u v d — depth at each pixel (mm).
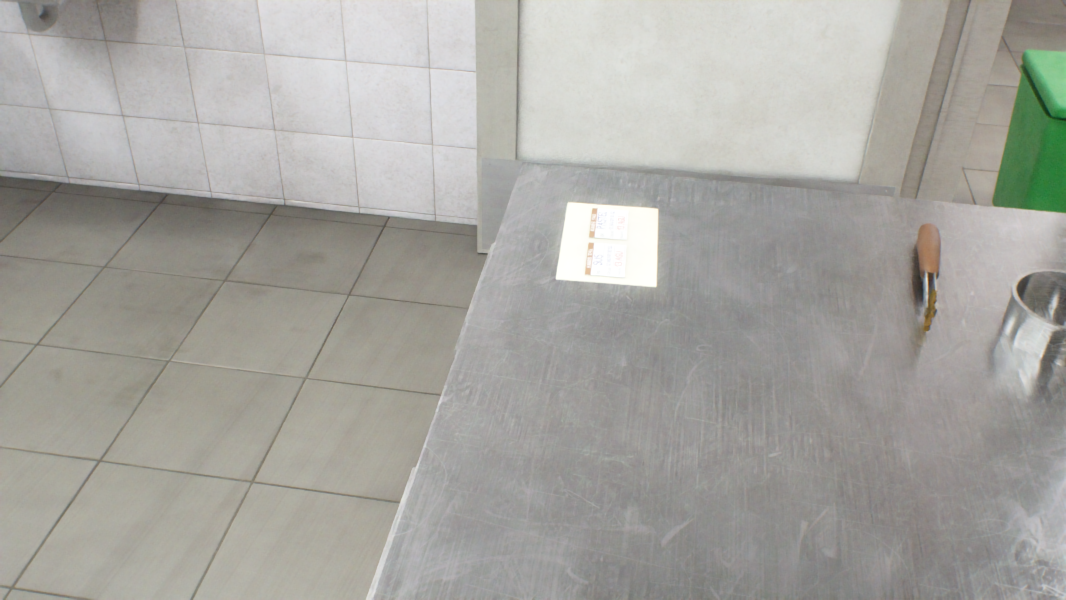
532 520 799
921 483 836
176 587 1746
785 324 1002
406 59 2432
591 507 810
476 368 943
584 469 843
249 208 2718
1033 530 798
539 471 841
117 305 2373
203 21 2463
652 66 2233
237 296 2407
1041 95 2363
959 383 936
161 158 2712
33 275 2463
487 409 899
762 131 2292
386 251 2566
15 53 2601
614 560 769
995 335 993
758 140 2305
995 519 806
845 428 886
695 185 1213
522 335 982
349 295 2419
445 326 2328
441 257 2548
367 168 2624
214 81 2552
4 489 1917
